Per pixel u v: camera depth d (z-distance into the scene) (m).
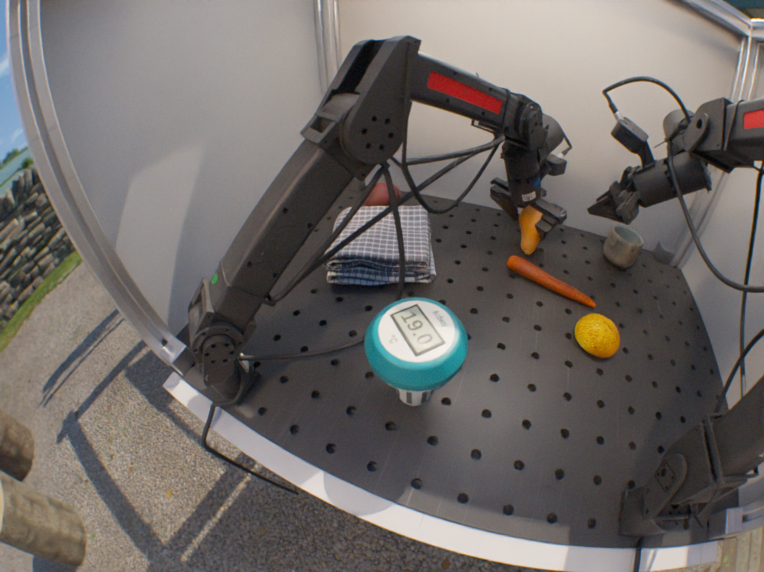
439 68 0.238
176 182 0.341
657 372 0.337
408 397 0.311
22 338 1.048
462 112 0.288
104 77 0.176
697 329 0.385
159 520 0.607
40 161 0.125
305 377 0.360
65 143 0.162
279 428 0.307
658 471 0.173
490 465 0.276
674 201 0.465
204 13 0.257
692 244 0.463
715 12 0.165
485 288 0.477
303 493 0.786
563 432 0.305
